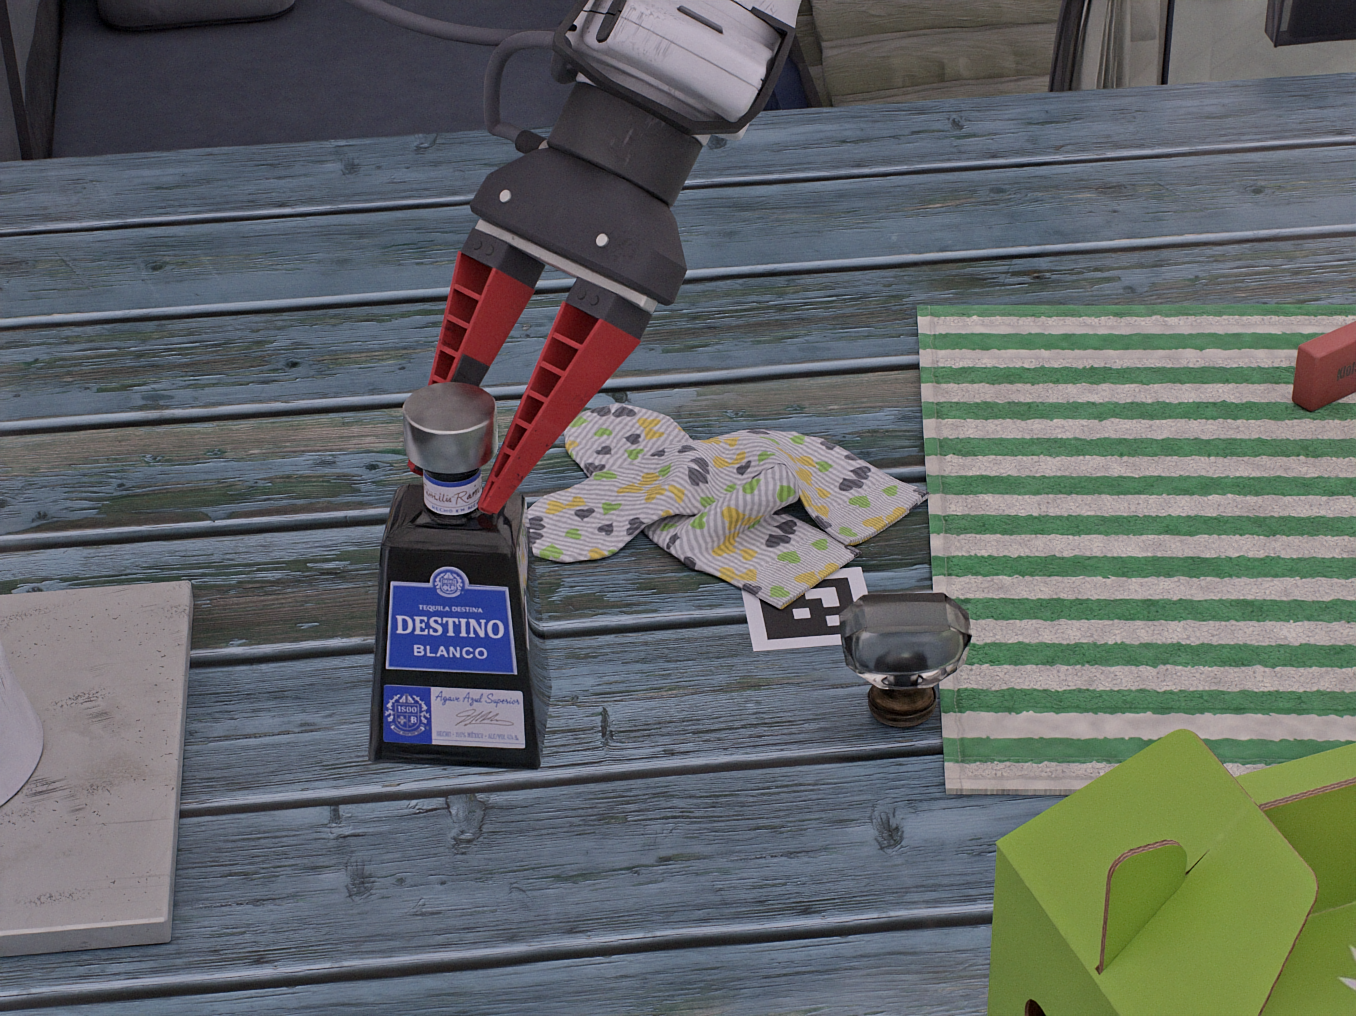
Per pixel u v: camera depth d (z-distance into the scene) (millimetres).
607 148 1171
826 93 3520
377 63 4113
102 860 1411
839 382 1801
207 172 2060
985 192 2008
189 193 2033
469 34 1187
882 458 1728
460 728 1246
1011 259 1928
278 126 3952
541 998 1348
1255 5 2689
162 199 2027
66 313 1895
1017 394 1777
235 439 1761
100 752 1481
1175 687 1528
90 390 1813
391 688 1237
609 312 1166
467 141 2092
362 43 4171
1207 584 1605
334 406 1791
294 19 4246
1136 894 982
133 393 1809
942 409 1765
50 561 1656
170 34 4212
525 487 1710
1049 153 2056
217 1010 1346
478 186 2033
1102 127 2088
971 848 1430
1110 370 1798
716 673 1554
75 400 1804
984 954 1366
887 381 1801
